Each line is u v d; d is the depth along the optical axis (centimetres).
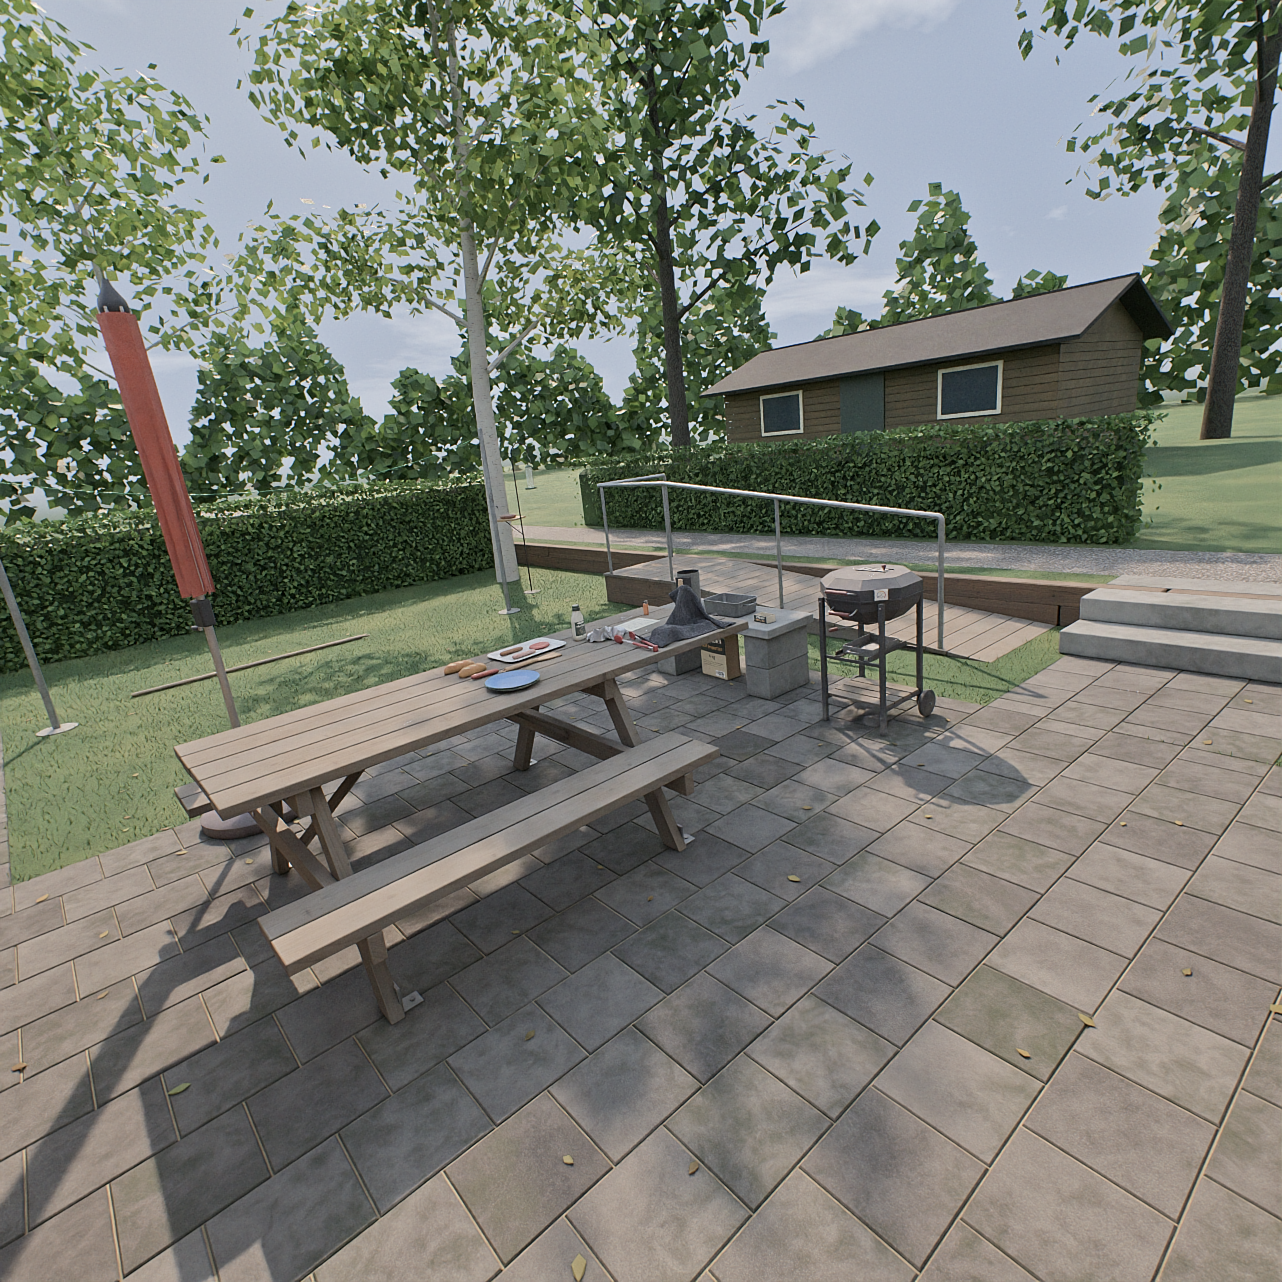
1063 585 527.8
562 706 482.2
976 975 222.5
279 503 879.1
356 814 365.8
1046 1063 192.3
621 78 806.0
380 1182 180.3
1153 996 210.0
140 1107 210.6
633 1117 188.7
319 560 919.2
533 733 379.0
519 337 904.6
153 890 320.1
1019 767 341.3
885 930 244.8
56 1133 206.3
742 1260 155.6
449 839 242.7
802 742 390.6
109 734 527.4
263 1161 189.6
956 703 419.4
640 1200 169.1
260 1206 178.6
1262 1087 182.2
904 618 565.3
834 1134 179.1
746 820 320.1
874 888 266.4
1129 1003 208.2
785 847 297.4
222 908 300.0
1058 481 657.3
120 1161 195.2
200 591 343.3
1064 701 407.3
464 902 284.4
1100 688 419.3
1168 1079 185.6
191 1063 223.6
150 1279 166.6
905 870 274.8
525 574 985.1
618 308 932.3
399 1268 161.6
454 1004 233.2
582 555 963.9
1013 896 255.1
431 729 257.5
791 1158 174.6
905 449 754.7
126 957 276.9
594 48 781.4
